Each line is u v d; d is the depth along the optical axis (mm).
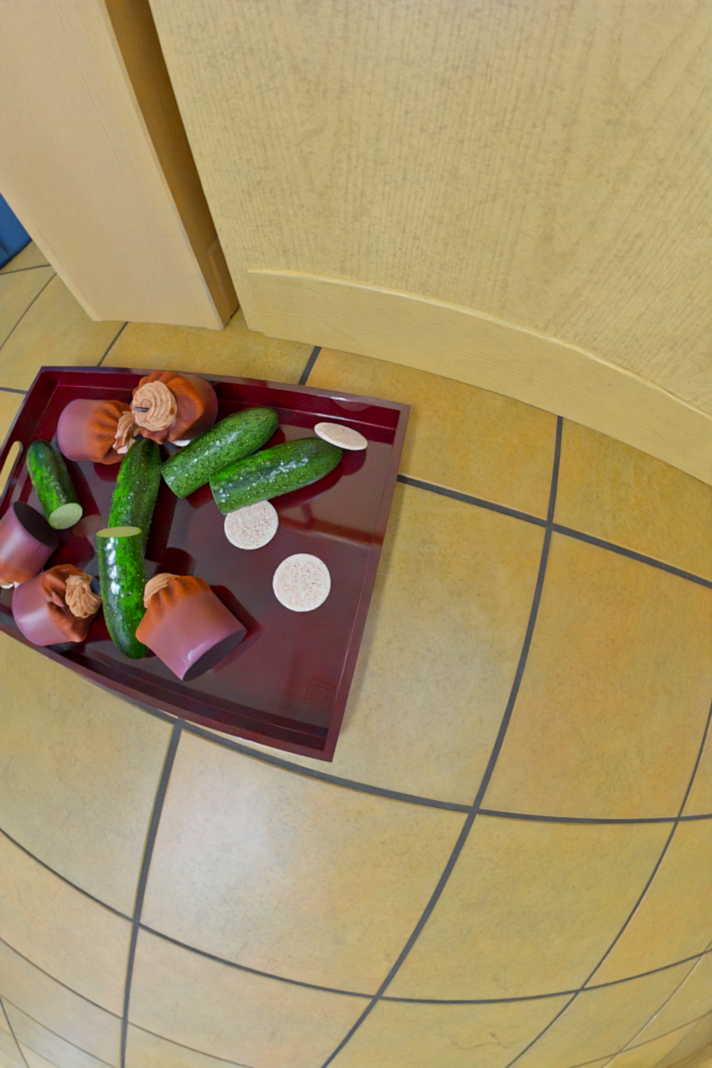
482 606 359
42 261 535
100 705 337
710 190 108
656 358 272
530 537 374
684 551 367
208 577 360
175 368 433
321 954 263
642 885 262
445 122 153
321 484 381
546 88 104
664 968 200
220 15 80
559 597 359
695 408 293
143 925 267
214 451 348
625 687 333
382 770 323
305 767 326
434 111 147
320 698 332
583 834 293
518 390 395
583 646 346
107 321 464
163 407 304
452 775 320
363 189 225
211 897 283
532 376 365
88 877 279
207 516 374
